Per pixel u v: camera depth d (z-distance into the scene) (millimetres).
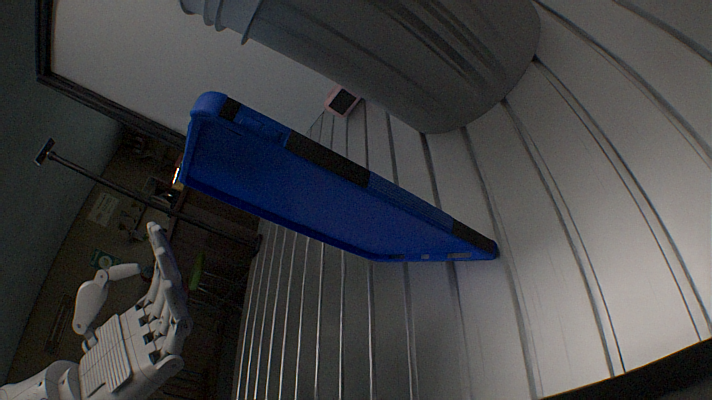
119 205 3531
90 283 196
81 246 2899
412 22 257
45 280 2384
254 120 152
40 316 2159
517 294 238
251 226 2502
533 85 289
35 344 1975
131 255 3325
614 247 171
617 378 530
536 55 297
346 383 348
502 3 262
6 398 117
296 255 633
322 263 531
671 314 120
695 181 129
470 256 285
